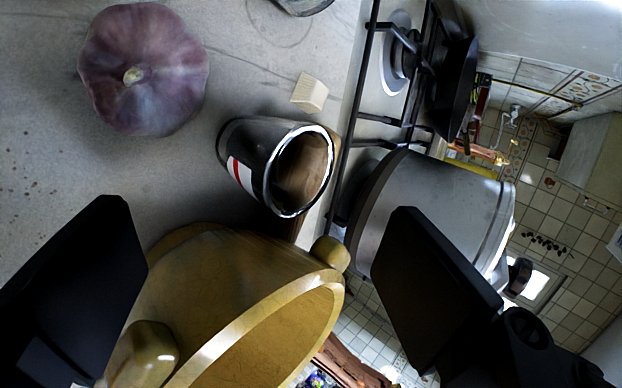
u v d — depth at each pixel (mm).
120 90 62
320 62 175
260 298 76
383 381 187
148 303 80
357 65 242
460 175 251
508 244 1406
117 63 59
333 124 221
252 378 146
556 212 1133
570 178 652
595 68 261
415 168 273
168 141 117
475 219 209
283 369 153
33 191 73
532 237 1271
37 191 74
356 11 178
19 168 65
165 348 57
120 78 60
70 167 83
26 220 73
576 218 1033
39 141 69
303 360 154
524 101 841
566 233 1090
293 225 180
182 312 72
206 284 81
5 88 52
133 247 57
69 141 79
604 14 138
